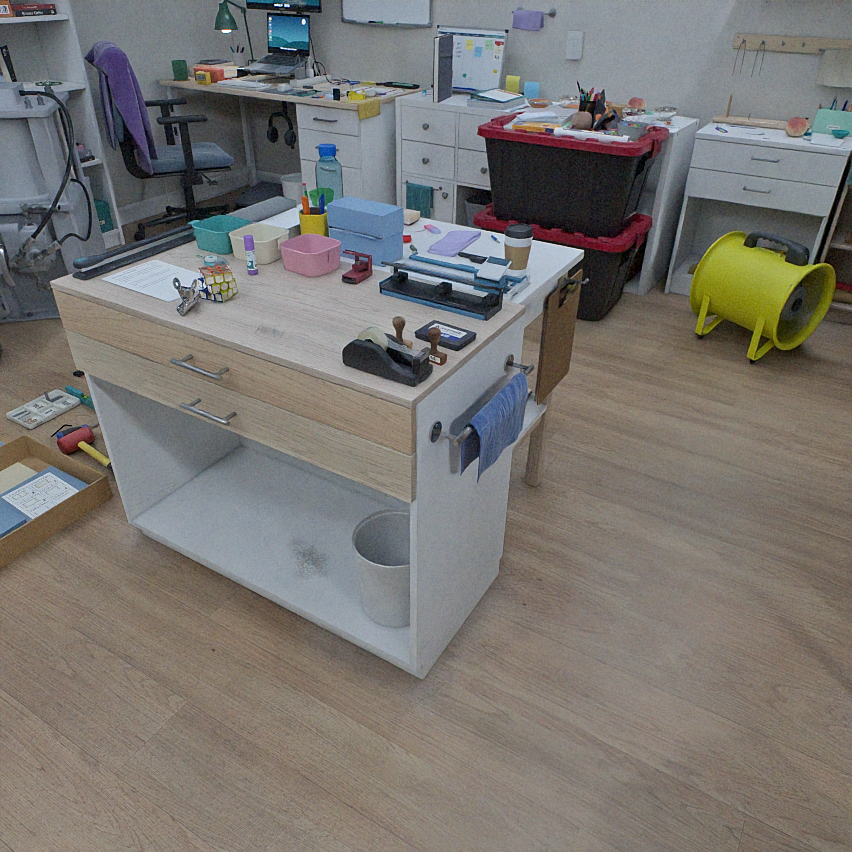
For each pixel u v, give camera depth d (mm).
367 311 1408
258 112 4665
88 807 1337
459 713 1513
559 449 2332
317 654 1636
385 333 1210
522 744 1455
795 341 2837
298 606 1657
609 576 1855
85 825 1309
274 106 4253
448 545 1464
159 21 4024
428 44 3852
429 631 1519
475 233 1844
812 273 2705
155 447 1897
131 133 3424
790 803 1360
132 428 1810
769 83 3133
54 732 1464
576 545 1951
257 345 1279
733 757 1437
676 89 3333
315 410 1260
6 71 3227
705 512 2075
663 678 1593
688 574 1865
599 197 2851
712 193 3100
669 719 1508
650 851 1284
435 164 3692
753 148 2937
